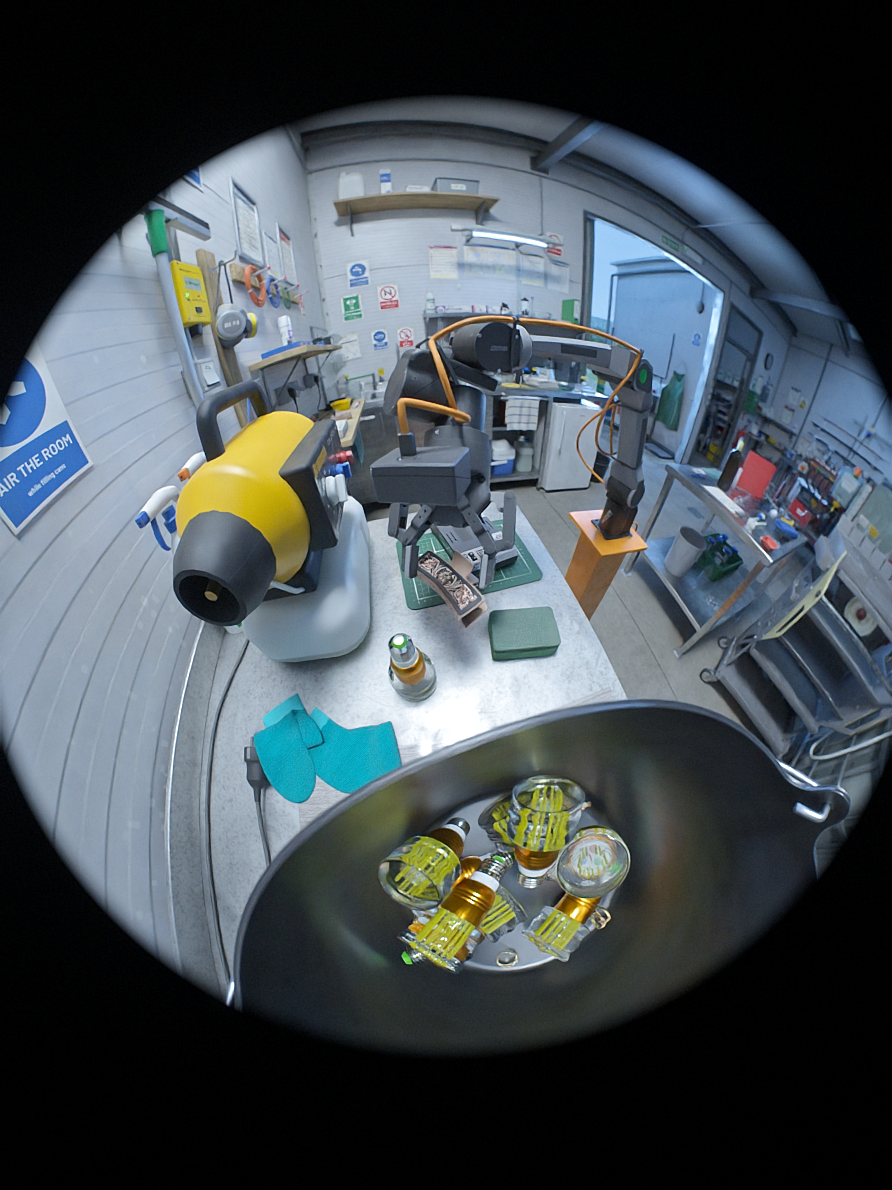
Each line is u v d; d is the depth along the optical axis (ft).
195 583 0.580
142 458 0.749
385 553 1.710
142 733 0.570
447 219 2.792
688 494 7.749
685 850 0.320
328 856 0.289
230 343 1.218
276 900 0.178
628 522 1.876
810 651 1.692
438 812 0.666
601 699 1.019
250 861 0.534
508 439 7.909
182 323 0.679
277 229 1.278
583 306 4.721
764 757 0.213
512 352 0.702
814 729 1.195
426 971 0.258
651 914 0.255
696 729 0.329
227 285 0.900
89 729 0.316
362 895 0.373
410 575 1.019
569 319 4.691
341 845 0.312
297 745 0.895
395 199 2.034
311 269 2.939
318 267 3.201
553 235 3.086
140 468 0.746
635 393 1.046
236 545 0.551
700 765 0.342
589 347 0.790
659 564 4.289
